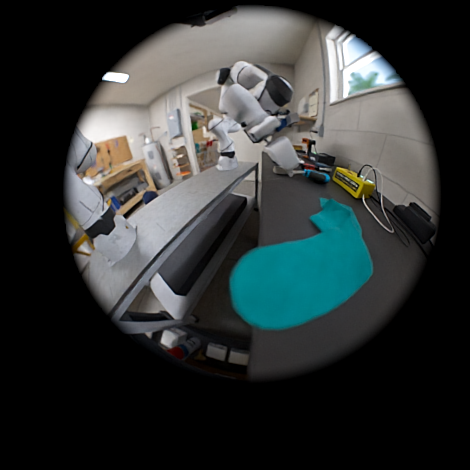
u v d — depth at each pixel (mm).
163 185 1883
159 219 258
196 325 219
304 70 536
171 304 213
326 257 80
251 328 253
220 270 603
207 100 2064
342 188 229
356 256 63
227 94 154
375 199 160
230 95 155
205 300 388
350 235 90
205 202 353
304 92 753
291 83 926
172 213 291
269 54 527
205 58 493
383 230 81
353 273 52
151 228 218
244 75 196
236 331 232
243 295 59
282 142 174
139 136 1161
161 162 1698
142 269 106
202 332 155
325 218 130
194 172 2131
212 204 376
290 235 117
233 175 589
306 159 582
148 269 120
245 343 135
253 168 774
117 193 859
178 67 475
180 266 356
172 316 164
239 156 1750
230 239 643
